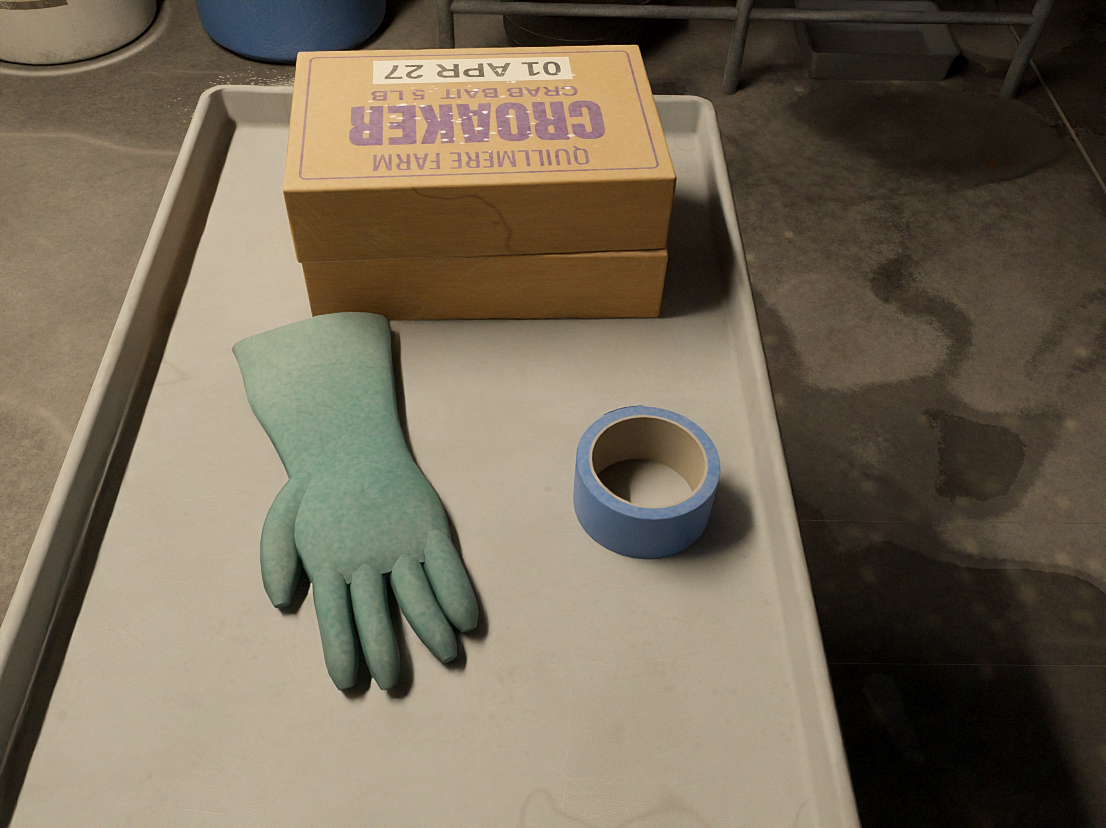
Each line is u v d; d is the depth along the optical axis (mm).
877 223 2249
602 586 705
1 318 1977
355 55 871
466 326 864
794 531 690
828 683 620
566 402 812
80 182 2254
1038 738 1493
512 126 811
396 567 686
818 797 609
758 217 2250
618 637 680
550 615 689
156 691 646
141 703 640
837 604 1626
